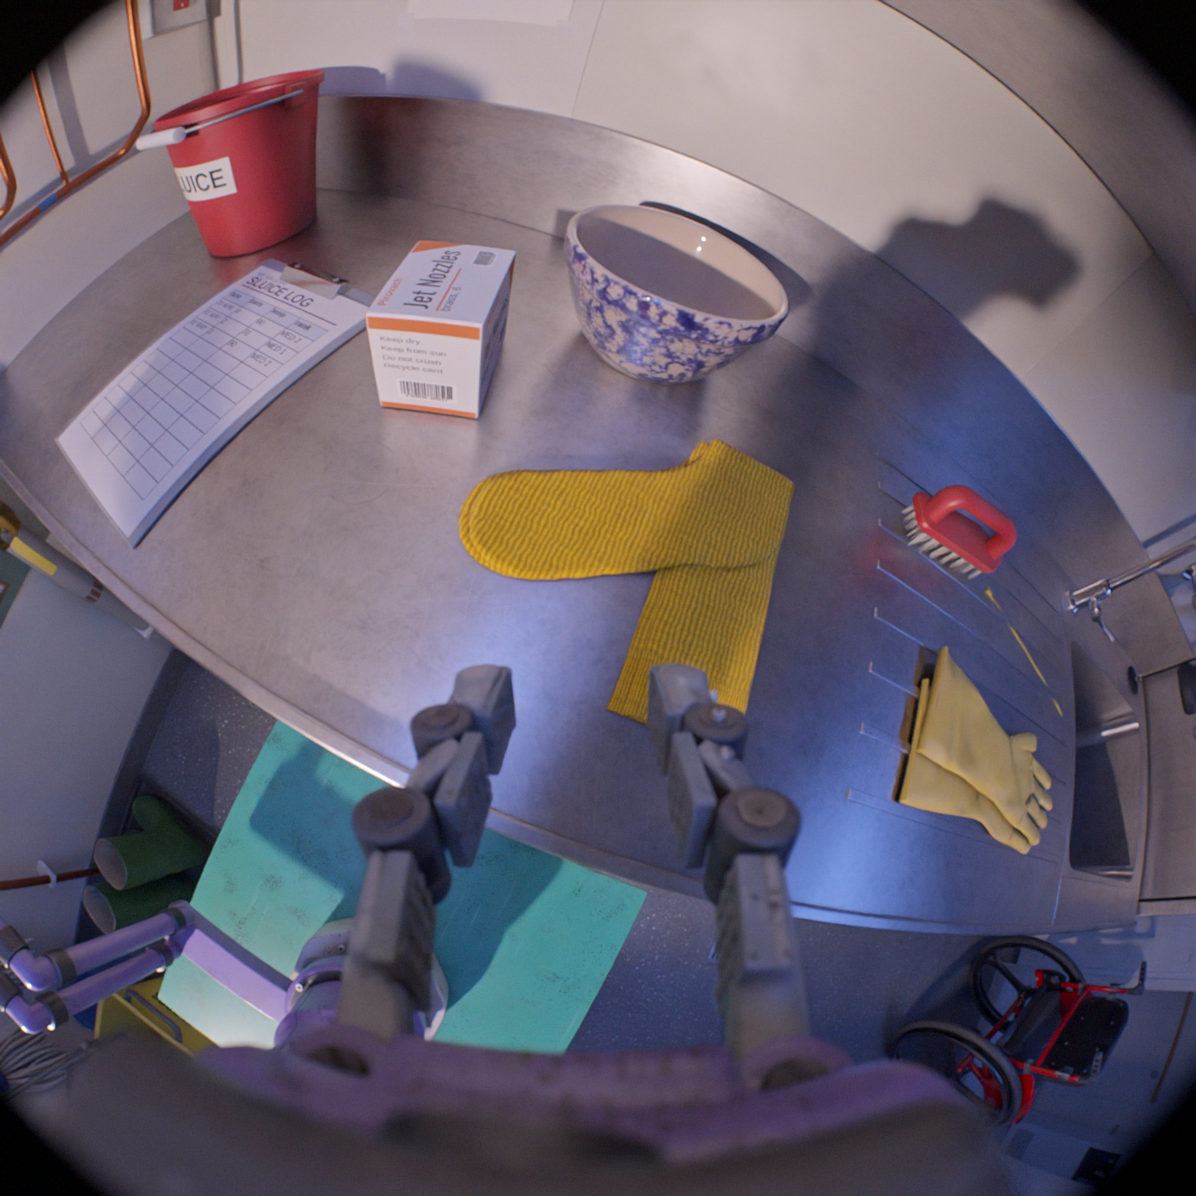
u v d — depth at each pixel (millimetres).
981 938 1166
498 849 400
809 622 338
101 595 526
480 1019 327
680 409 386
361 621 259
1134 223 128
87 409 238
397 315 236
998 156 181
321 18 180
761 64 214
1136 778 466
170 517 243
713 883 62
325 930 302
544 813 247
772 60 206
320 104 300
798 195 331
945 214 268
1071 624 489
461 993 335
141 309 293
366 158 386
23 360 225
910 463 465
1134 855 392
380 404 316
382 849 54
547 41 236
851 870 273
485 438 326
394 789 64
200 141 186
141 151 218
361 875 357
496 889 385
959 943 1142
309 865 346
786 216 349
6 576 328
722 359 333
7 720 353
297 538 265
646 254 380
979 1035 629
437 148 369
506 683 104
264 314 319
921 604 383
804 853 271
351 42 224
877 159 256
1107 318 232
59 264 219
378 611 264
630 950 969
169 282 315
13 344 211
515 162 377
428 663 261
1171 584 397
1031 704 391
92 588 499
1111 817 489
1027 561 492
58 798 488
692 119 293
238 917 301
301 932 317
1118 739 549
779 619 331
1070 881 323
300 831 355
